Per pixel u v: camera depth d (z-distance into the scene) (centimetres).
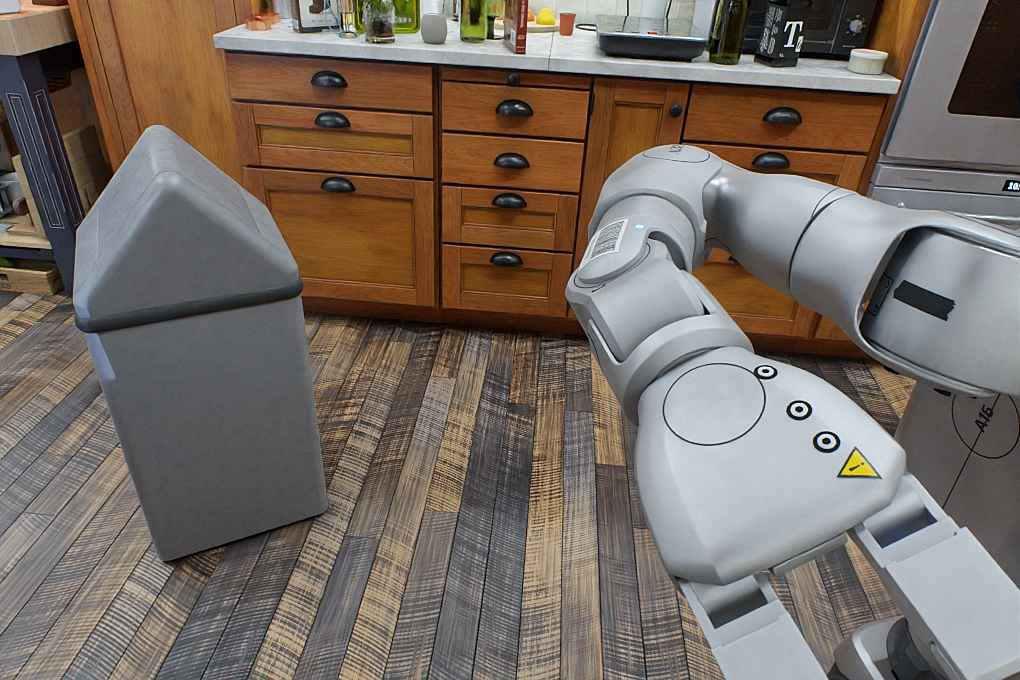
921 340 32.0
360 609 141.2
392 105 190.0
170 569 147.2
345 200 207.3
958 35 167.3
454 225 207.6
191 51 211.0
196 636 134.4
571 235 206.3
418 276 217.9
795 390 24.1
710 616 22.2
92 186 252.2
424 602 143.3
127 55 213.2
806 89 181.0
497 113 188.9
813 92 179.4
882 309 33.8
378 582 146.9
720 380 25.6
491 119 189.9
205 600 141.2
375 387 205.0
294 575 147.4
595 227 41.7
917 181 187.3
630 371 27.8
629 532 162.1
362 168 200.5
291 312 131.0
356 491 169.0
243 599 141.9
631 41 177.9
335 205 208.4
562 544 158.2
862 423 22.7
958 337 31.1
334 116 191.6
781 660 19.9
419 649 134.3
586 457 183.5
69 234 226.5
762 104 182.0
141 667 128.5
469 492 170.5
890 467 21.4
